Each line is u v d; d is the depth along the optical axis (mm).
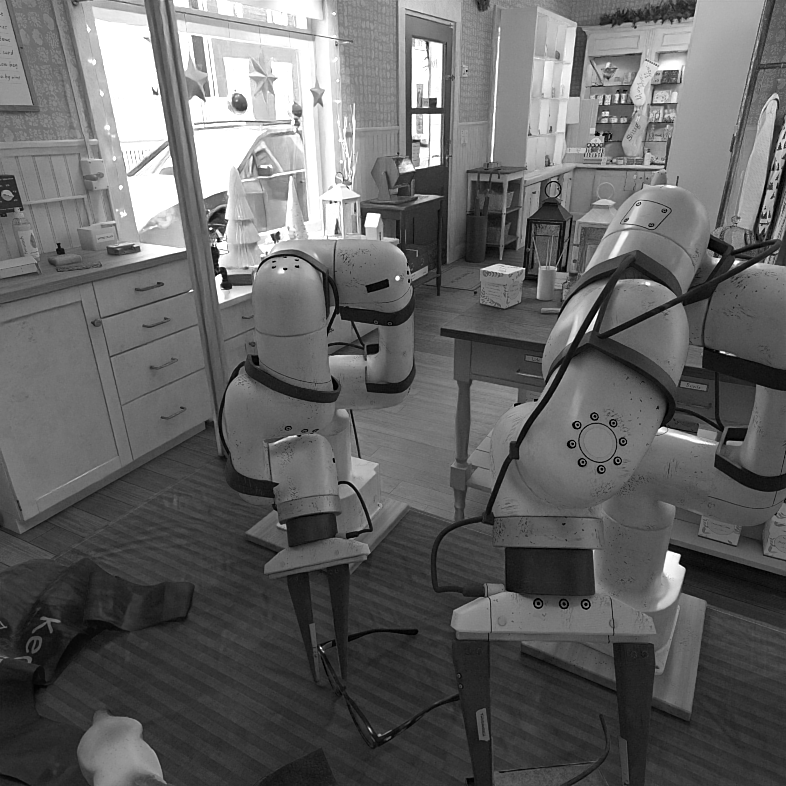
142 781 496
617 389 381
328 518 730
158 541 975
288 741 666
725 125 4746
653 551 700
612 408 377
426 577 893
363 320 759
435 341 4114
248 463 703
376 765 641
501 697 712
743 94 4206
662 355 392
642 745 405
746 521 614
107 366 2373
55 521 2335
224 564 923
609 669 728
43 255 2491
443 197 4790
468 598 854
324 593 865
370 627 808
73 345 2241
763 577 2026
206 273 1064
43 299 2104
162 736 674
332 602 707
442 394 3340
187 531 997
